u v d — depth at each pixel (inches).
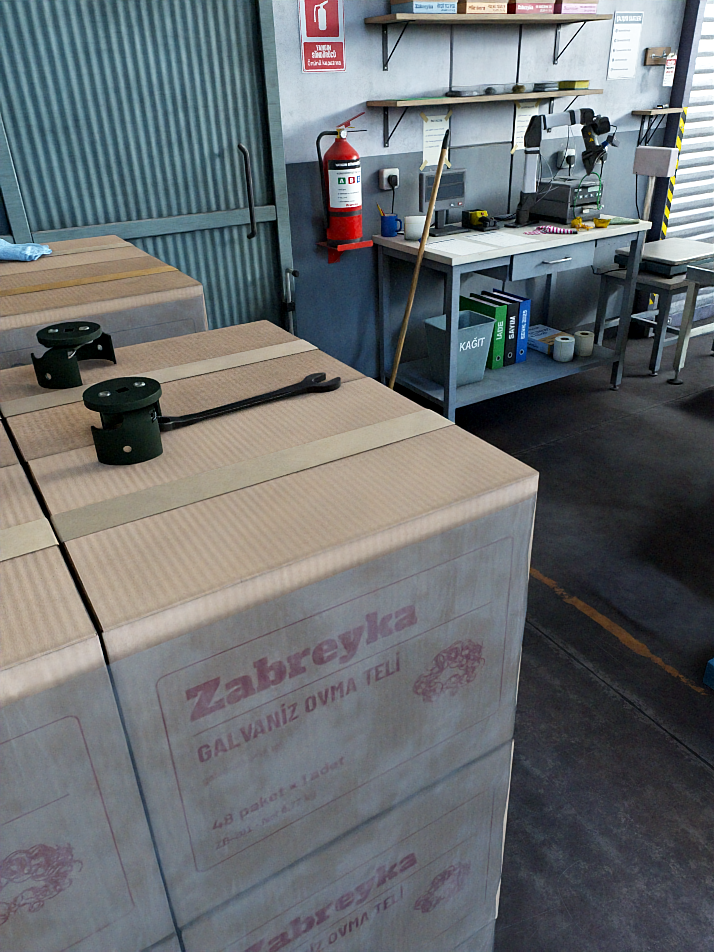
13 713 18.98
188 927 26.19
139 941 25.14
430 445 28.41
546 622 89.88
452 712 29.57
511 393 154.19
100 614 19.95
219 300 121.57
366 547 23.29
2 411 32.60
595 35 144.34
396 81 126.44
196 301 52.79
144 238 111.24
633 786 69.15
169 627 20.52
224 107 109.91
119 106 102.61
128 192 107.48
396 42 119.88
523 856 63.34
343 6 116.70
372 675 25.97
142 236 110.12
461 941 38.44
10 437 32.12
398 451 28.06
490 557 26.82
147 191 108.79
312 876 28.95
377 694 26.54
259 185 117.38
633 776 70.12
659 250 158.83
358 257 136.32
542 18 125.82
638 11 147.30
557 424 139.99
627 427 137.86
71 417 31.89
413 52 125.98
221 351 39.08
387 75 125.16
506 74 137.31
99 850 22.48
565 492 117.37
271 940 29.23
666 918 58.53
